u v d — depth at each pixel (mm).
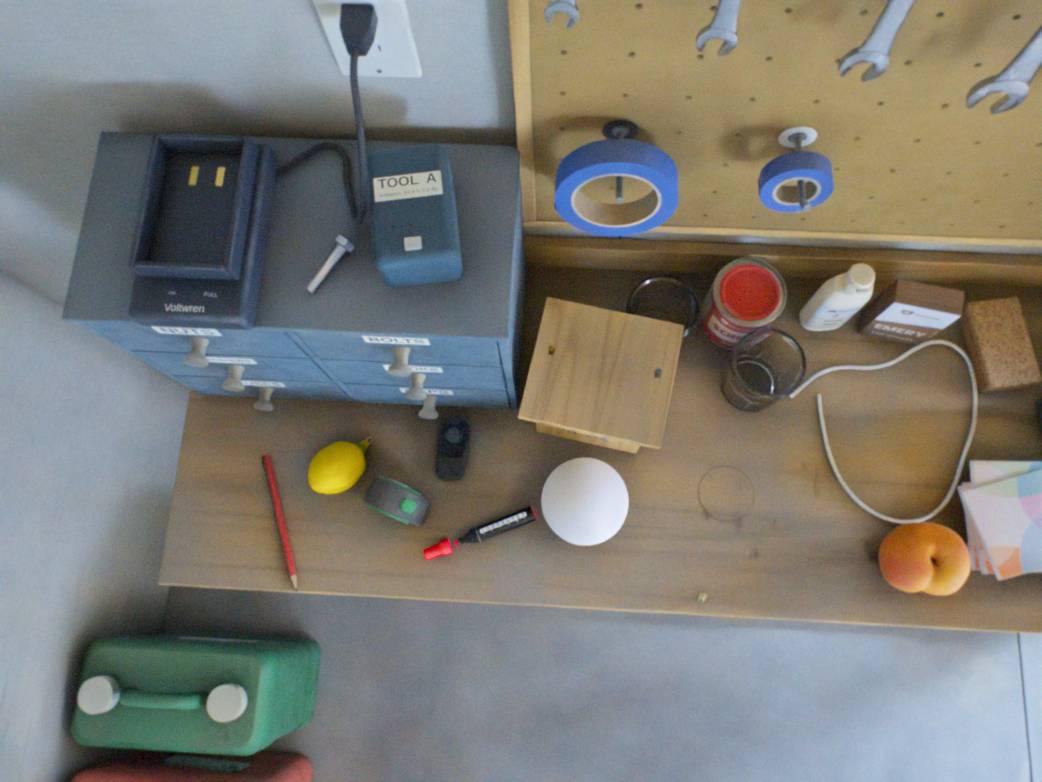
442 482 969
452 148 756
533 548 947
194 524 964
